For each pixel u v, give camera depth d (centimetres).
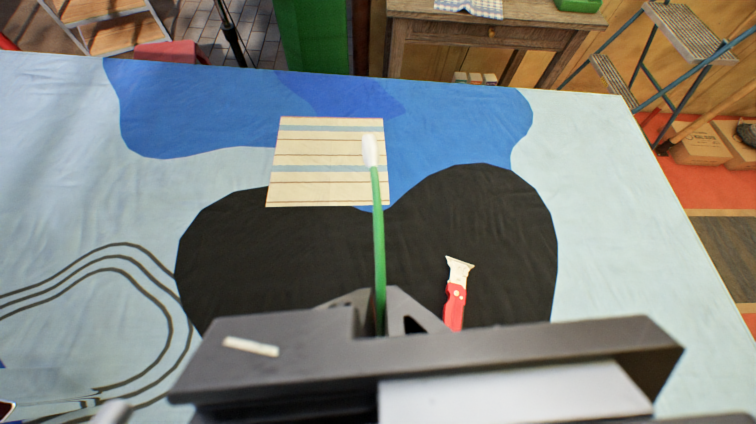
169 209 57.9
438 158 69.6
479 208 63.9
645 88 182.3
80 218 55.5
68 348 45.6
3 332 45.9
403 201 63.2
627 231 64.3
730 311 57.5
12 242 52.4
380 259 9.5
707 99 192.0
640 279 59.1
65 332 46.6
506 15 97.9
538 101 82.2
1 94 67.9
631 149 76.3
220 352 5.2
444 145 71.7
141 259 52.9
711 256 150.8
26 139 62.7
